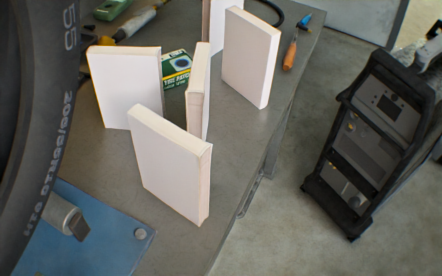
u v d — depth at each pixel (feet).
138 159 1.792
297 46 3.049
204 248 1.774
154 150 1.600
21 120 1.286
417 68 3.194
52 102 1.355
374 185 4.068
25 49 1.158
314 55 7.920
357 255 4.703
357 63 7.856
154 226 1.840
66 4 1.199
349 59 7.936
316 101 6.855
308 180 5.069
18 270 1.514
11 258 1.286
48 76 1.294
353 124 3.957
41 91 1.302
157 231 1.822
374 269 4.539
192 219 1.850
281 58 2.908
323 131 6.322
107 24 3.165
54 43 1.240
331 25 8.727
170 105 2.462
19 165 1.326
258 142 2.278
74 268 1.590
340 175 4.592
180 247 1.769
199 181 1.528
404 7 7.336
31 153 1.354
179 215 1.896
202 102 1.701
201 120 1.797
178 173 1.595
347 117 4.034
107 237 1.731
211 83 2.641
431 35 4.152
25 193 1.353
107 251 1.678
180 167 1.545
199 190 1.584
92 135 2.239
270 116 2.441
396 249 4.749
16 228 1.317
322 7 8.485
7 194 1.285
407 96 3.147
